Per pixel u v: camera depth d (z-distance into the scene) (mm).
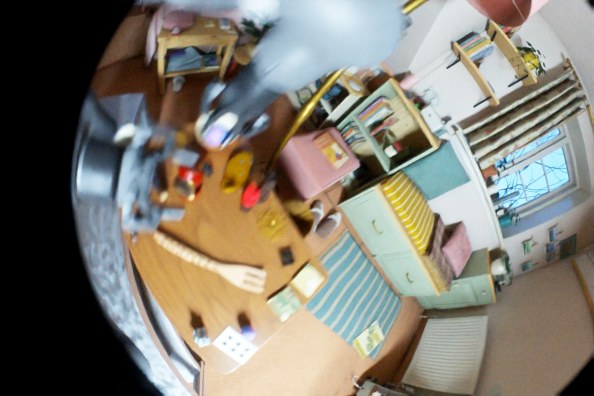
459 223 1270
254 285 309
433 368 709
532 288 806
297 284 382
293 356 553
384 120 1334
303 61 152
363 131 1121
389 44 132
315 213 1049
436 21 506
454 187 1152
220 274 262
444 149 1003
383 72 1121
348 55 132
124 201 59
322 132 962
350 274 1090
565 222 695
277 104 1236
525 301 763
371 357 818
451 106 1029
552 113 537
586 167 510
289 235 440
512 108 765
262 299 305
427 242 1073
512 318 728
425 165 1097
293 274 395
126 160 58
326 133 946
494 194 1136
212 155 348
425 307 1434
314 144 859
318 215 1057
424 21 548
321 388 493
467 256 1156
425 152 947
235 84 160
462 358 662
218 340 171
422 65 960
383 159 1145
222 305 228
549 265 819
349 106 1180
